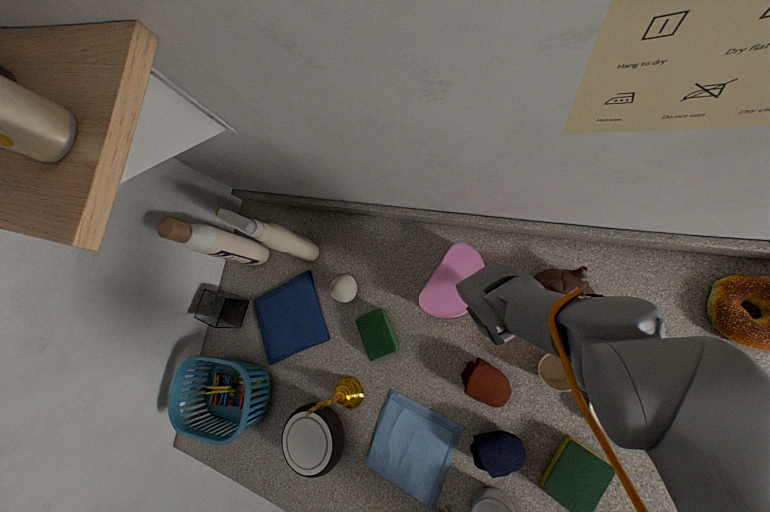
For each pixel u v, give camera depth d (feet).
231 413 2.538
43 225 0.995
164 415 2.597
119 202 2.048
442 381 2.013
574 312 0.882
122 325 2.190
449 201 1.868
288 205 2.689
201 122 1.436
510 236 2.005
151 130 1.264
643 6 0.634
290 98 1.193
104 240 2.013
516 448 1.683
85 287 1.973
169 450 2.704
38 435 1.937
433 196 1.847
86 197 0.946
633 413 0.600
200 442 2.617
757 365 0.571
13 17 1.187
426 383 2.046
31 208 1.031
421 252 2.200
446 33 0.770
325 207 2.451
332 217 2.510
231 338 2.679
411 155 1.411
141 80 1.015
